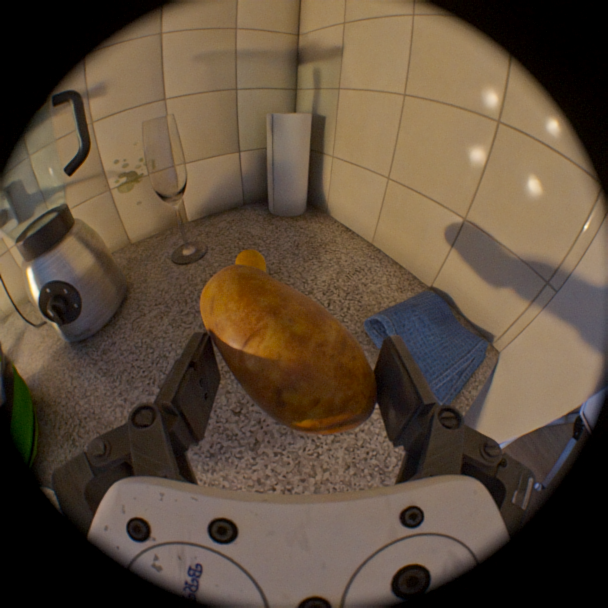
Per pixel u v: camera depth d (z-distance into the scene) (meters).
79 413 0.178
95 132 0.234
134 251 0.408
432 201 0.293
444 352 0.254
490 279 0.256
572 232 0.126
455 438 0.050
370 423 0.213
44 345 0.230
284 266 0.381
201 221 0.488
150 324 0.286
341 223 0.493
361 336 0.291
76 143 0.220
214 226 0.470
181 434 0.062
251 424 0.210
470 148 0.202
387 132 0.295
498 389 0.281
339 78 0.299
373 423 0.213
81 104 0.118
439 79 0.175
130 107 0.247
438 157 0.249
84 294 0.223
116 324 0.280
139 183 0.361
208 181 0.454
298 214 0.508
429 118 0.226
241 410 0.219
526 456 0.708
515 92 0.106
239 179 0.495
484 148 0.186
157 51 0.193
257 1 0.186
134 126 0.278
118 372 0.229
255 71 0.323
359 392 0.082
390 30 0.167
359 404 0.082
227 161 0.447
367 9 0.157
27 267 0.152
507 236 0.211
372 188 0.381
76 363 0.224
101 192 0.317
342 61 0.269
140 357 0.249
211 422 0.207
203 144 0.389
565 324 0.160
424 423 0.062
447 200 0.270
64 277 0.190
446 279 0.326
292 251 0.411
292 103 0.420
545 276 0.177
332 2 0.179
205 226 0.471
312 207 0.545
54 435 0.145
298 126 0.357
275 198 0.477
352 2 0.159
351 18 0.189
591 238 0.104
